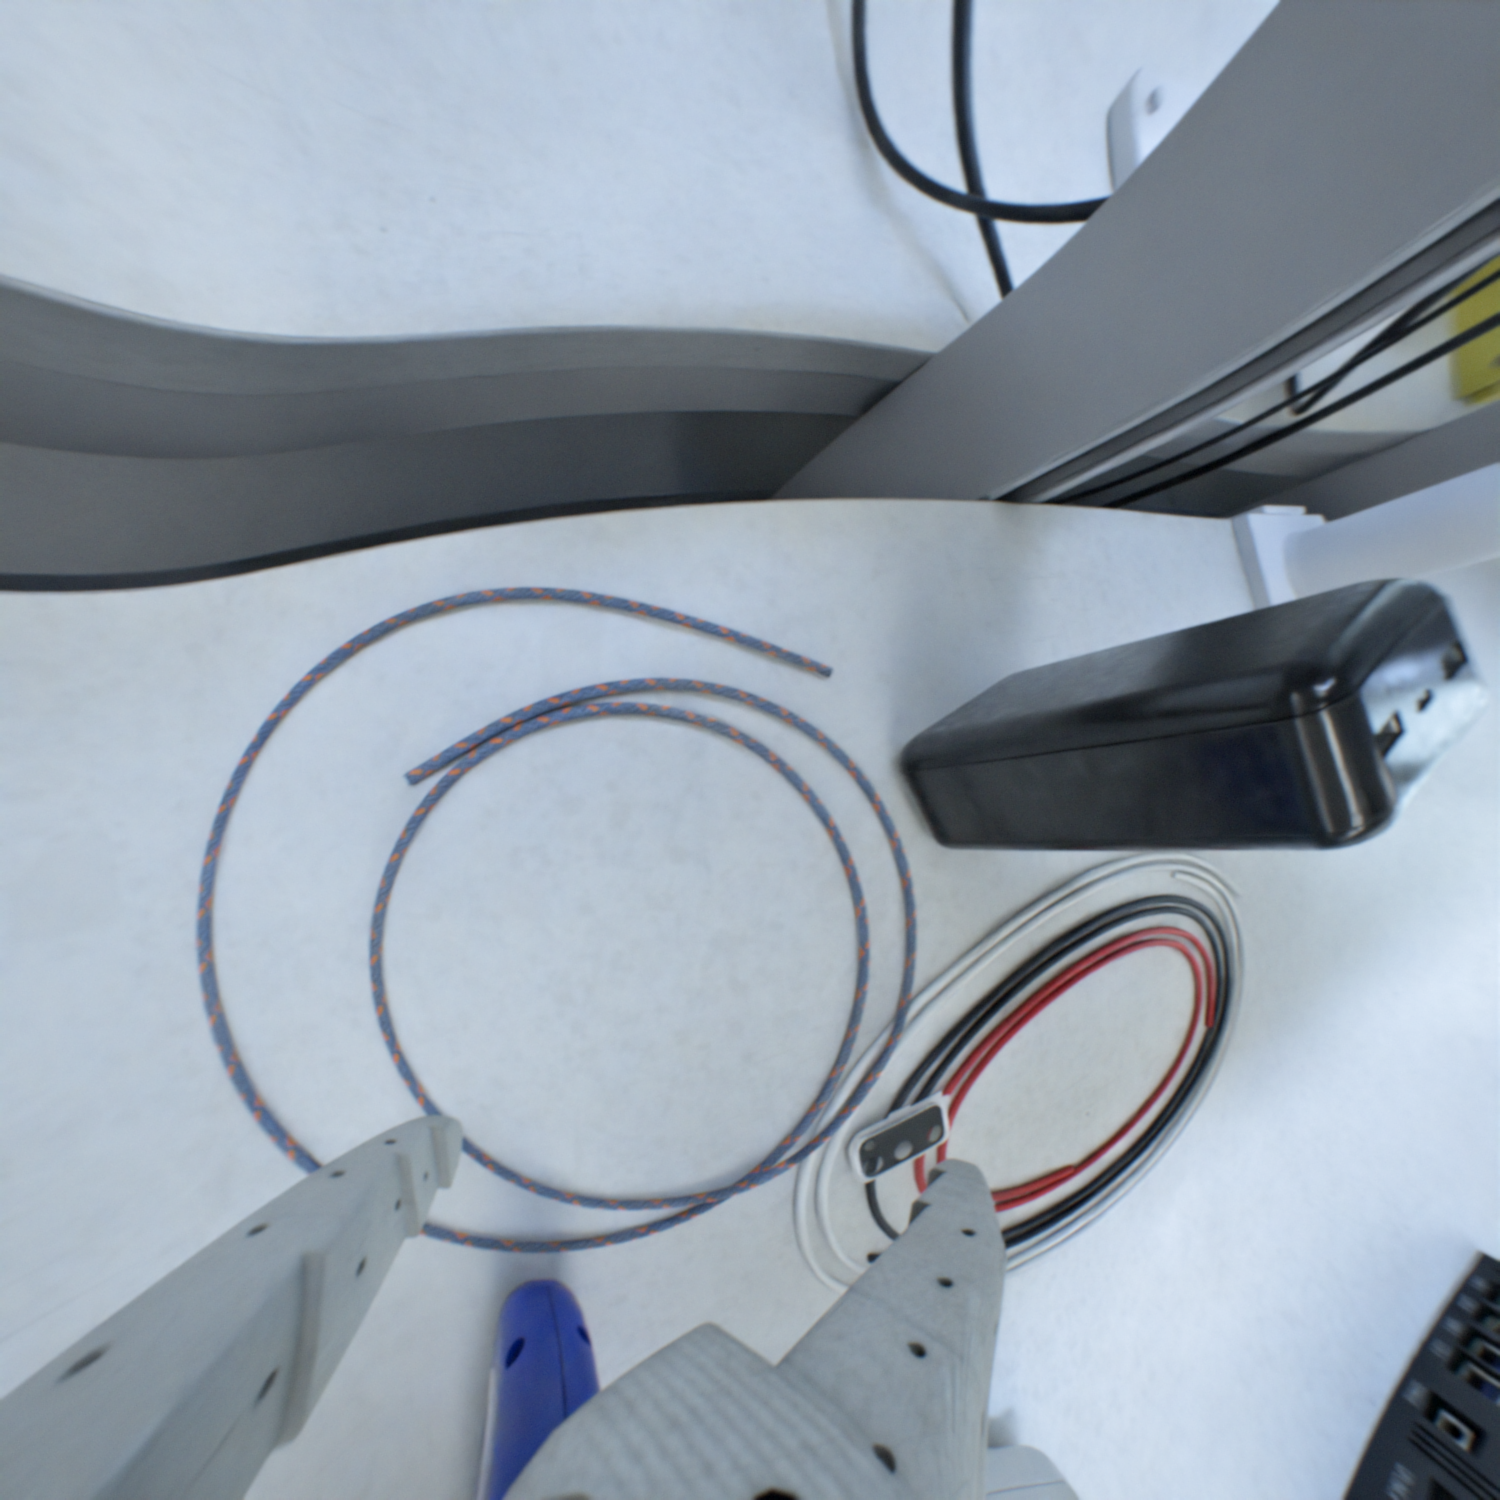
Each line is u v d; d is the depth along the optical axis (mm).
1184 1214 279
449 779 169
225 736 148
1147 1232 268
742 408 295
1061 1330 241
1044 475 267
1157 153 162
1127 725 137
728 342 225
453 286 179
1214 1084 290
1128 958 269
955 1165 86
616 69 209
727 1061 194
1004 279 252
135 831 137
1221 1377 276
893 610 231
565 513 437
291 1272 56
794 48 245
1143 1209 267
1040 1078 243
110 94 152
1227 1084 301
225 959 143
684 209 215
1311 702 99
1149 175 164
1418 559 303
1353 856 381
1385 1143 359
